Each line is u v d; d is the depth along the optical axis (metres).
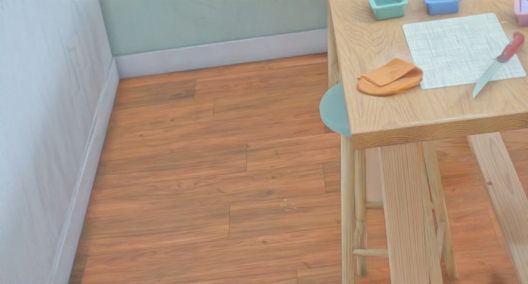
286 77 4.003
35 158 2.905
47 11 3.240
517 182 2.743
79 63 3.585
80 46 3.633
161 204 3.338
